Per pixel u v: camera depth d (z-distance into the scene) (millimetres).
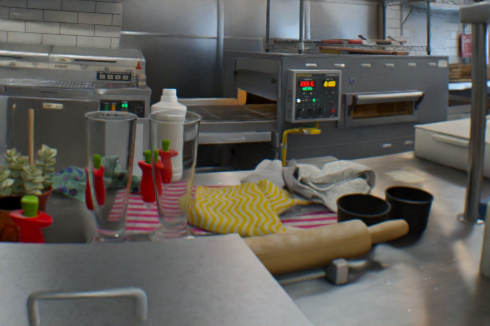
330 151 2251
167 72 3640
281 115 2172
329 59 2303
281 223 660
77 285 289
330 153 2249
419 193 671
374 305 411
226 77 3120
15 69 2847
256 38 3954
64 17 3387
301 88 2139
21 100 2477
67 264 320
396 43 2672
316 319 391
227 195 729
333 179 809
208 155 3683
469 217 627
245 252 374
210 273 330
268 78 2328
